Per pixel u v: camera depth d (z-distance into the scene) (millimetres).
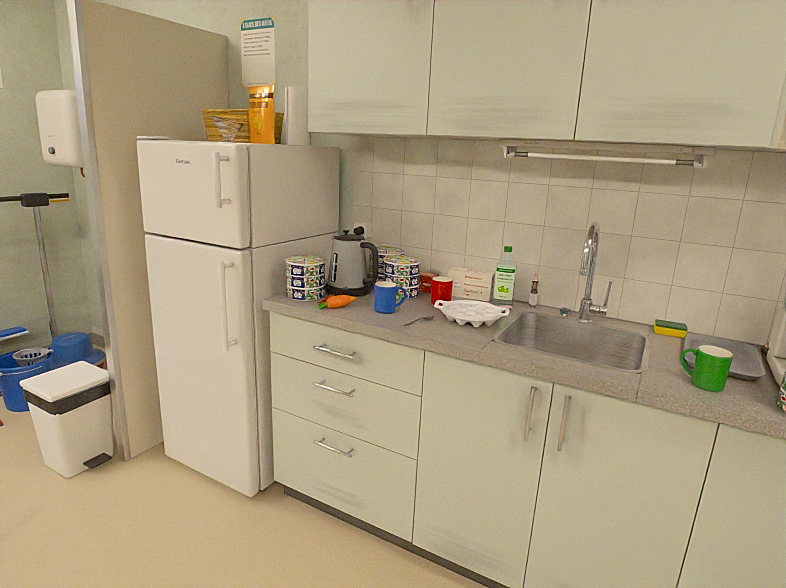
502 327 1643
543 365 1360
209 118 2059
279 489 2171
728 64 1223
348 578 1733
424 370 1585
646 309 1731
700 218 1593
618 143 1464
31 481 2132
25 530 1862
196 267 1902
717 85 1243
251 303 1863
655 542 1338
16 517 1923
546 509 1478
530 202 1849
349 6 1693
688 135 1297
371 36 1677
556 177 1785
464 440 1568
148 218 1983
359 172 2183
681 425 1243
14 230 3035
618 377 1305
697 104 1273
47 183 3154
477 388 1506
